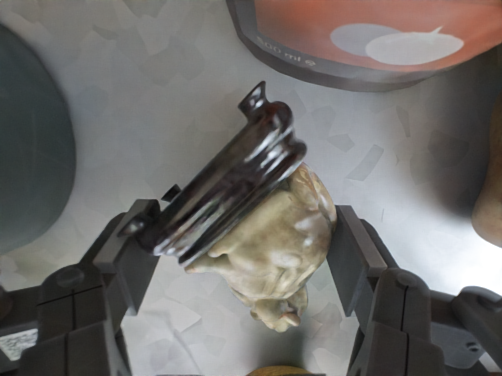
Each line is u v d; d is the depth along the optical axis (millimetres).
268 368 112
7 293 62
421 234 120
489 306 62
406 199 116
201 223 75
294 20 62
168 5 101
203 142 113
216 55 105
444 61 70
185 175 117
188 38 104
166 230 73
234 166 66
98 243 82
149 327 136
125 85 109
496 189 90
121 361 57
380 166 113
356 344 76
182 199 70
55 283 62
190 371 142
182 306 133
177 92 109
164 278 129
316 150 113
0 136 78
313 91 107
